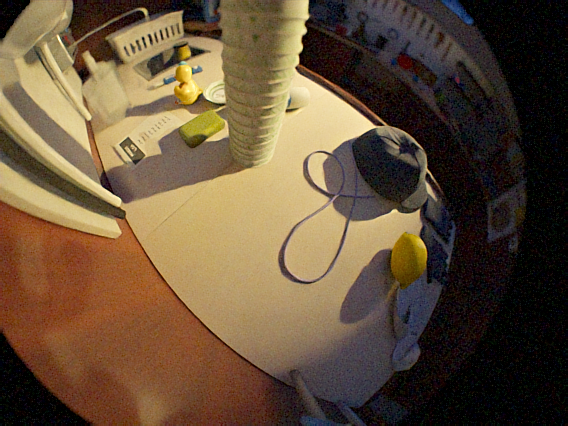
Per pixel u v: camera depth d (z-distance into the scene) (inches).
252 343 6.81
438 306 5.38
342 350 6.14
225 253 8.98
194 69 15.44
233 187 10.57
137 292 5.31
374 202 10.25
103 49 18.61
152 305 5.44
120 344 2.42
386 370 4.22
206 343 5.78
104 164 11.23
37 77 3.05
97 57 18.89
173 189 10.45
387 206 10.11
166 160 11.32
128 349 2.48
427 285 7.05
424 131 29.04
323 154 11.74
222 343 6.72
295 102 12.22
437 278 6.73
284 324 7.30
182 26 20.74
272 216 9.87
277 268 8.67
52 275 2.02
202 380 3.17
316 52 41.34
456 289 11.55
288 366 6.00
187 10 24.08
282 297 7.99
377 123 13.57
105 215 6.42
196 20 23.15
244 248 9.11
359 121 13.58
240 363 5.72
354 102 14.26
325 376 5.29
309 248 9.10
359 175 11.11
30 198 2.09
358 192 10.55
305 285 8.23
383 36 27.98
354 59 39.04
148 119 13.08
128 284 5.20
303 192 10.50
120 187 10.43
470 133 19.42
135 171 10.96
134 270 6.42
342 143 12.27
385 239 9.11
